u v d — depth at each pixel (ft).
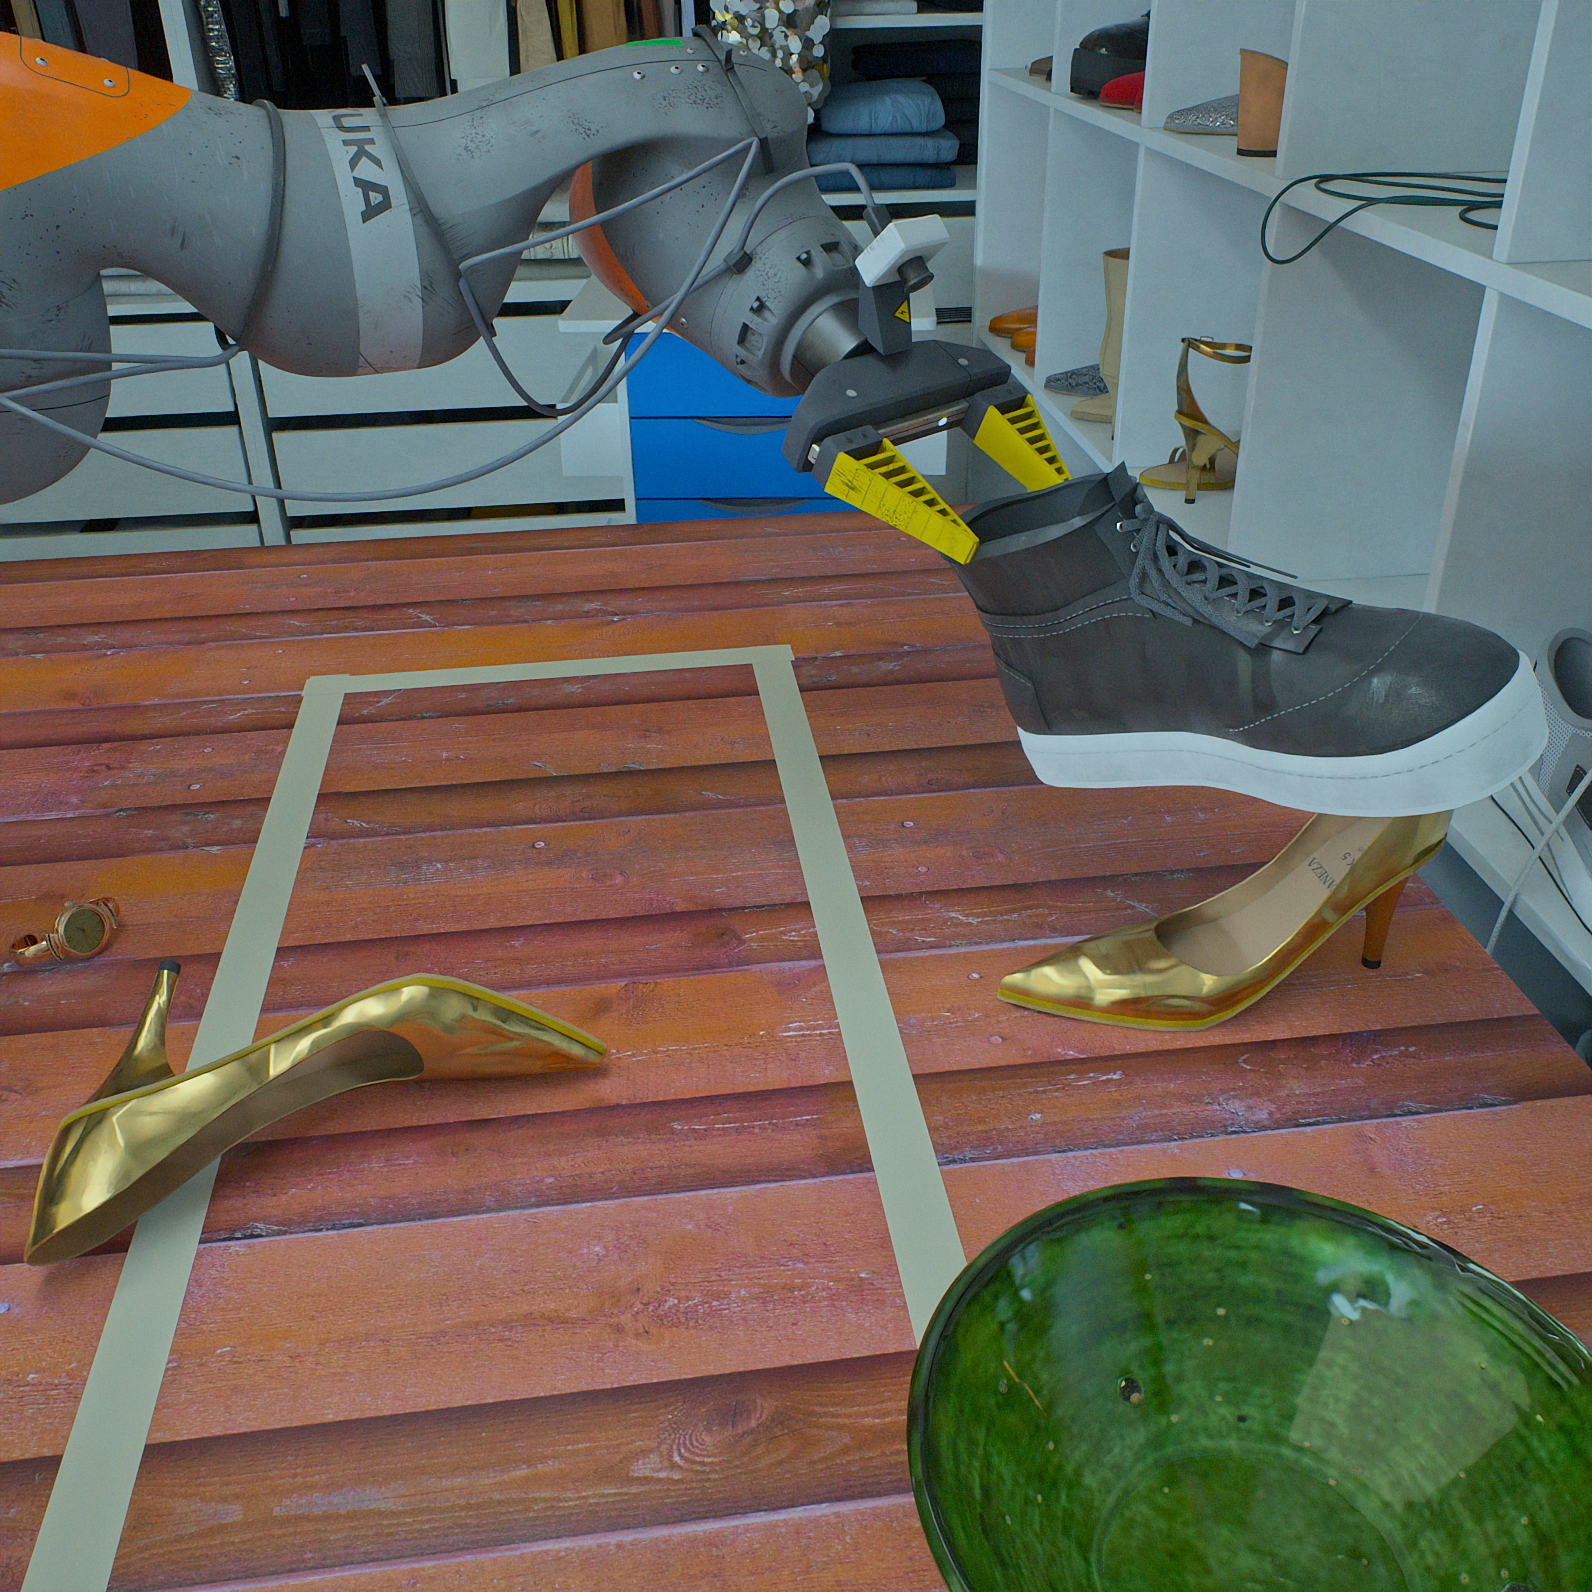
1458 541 3.384
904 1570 1.886
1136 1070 2.689
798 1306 2.245
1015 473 2.804
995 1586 1.629
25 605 4.610
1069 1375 1.944
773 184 2.790
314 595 4.643
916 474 2.611
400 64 8.621
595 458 6.901
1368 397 4.416
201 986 2.944
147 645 4.340
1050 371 6.625
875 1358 2.163
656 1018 2.837
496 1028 2.563
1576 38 2.899
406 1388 2.131
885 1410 2.087
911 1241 2.351
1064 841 3.352
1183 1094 2.633
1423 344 4.358
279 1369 2.162
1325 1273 1.991
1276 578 4.663
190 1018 2.858
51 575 4.820
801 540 4.985
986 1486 1.768
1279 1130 2.552
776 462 6.777
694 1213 2.409
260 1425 2.082
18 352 2.415
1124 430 5.586
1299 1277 2.001
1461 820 3.453
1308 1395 1.961
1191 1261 2.022
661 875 3.259
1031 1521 1.790
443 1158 2.525
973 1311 1.886
